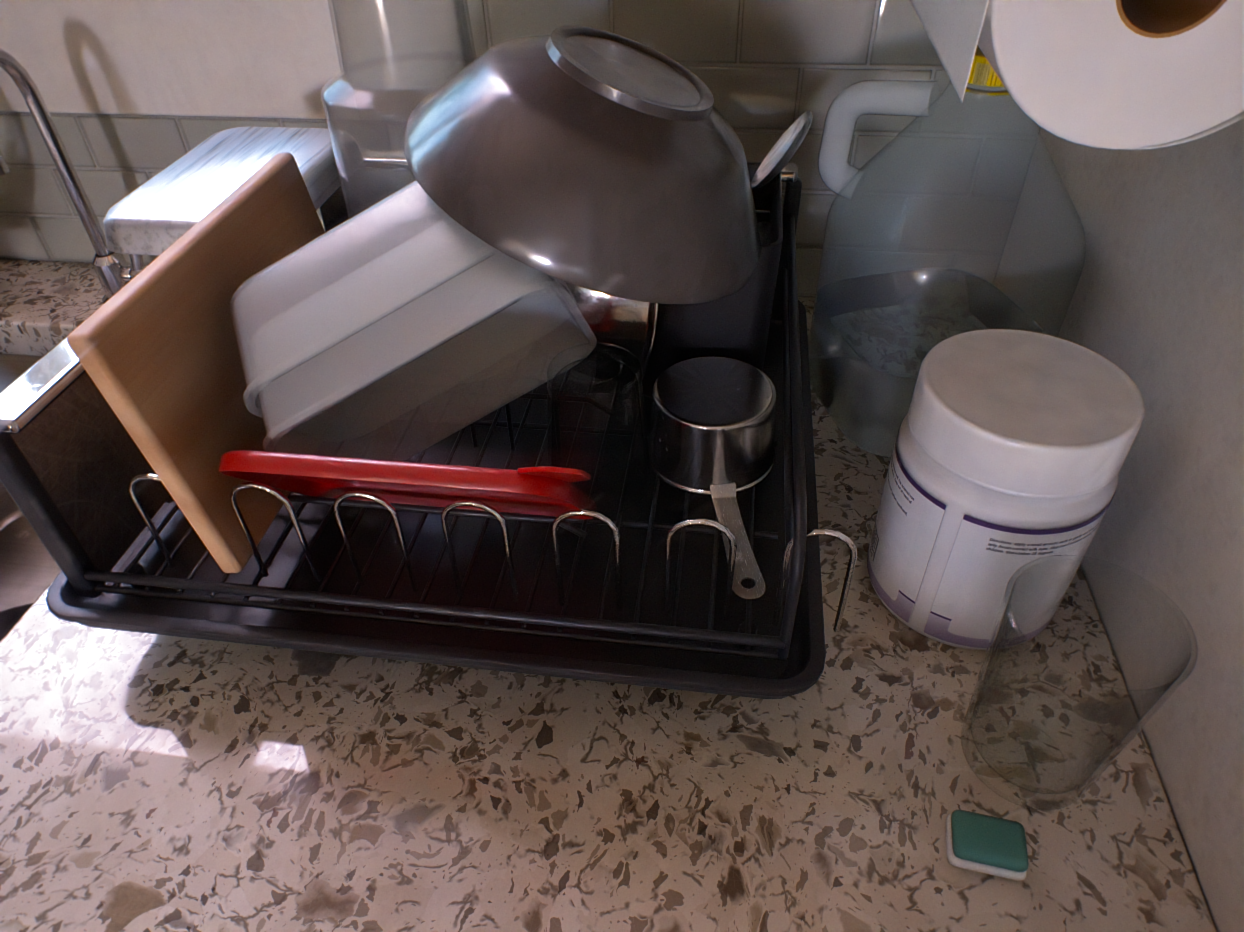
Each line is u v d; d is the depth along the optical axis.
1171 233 0.470
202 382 0.437
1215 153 0.432
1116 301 0.530
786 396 0.534
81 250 0.897
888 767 0.444
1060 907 0.390
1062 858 0.406
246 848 0.420
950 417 0.419
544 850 0.416
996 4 0.321
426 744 0.461
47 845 0.424
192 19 0.716
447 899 0.399
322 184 0.587
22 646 0.519
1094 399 0.424
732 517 0.503
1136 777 0.437
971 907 0.391
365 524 0.539
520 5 0.679
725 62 0.685
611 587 0.494
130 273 0.819
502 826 0.425
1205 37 0.318
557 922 0.390
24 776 0.453
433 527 0.535
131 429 0.398
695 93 0.444
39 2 0.725
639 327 0.522
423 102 0.448
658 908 0.394
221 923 0.394
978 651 0.499
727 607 0.441
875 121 0.698
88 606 0.491
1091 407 0.419
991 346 0.462
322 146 0.610
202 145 0.618
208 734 0.470
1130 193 0.522
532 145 0.392
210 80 0.748
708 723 0.467
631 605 0.483
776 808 0.429
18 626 0.531
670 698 0.480
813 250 0.781
